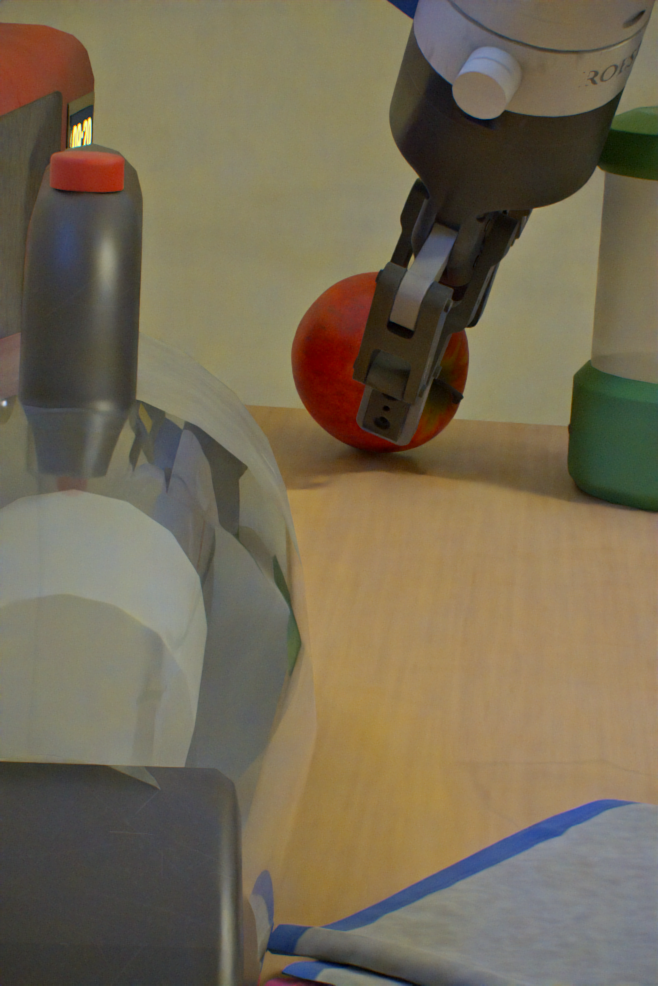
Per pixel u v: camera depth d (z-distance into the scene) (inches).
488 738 28.77
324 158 65.39
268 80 65.11
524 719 29.49
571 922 22.28
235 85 65.19
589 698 30.38
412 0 37.23
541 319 65.78
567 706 30.04
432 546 36.96
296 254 65.92
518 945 21.73
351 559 36.02
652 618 33.88
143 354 25.91
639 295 39.46
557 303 65.67
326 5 64.63
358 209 65.58
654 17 64.10
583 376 40.55
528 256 65.49
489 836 25.80
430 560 36.19
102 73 65.38
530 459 42.93
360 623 32.95
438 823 26.08
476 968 20.73
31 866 16.16
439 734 28.81
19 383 23.60
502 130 36.83
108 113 65.57
